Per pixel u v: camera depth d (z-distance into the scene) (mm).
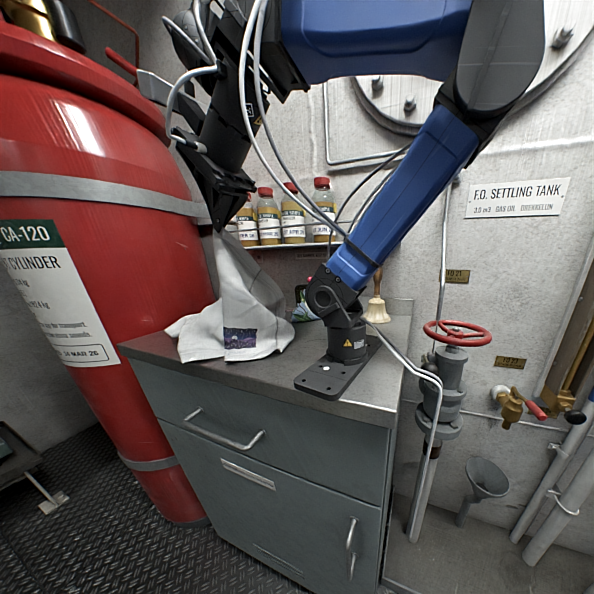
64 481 907
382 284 575
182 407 406
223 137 245
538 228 418
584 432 489
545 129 363
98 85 365
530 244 432
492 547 691
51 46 315
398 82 388
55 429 1093
